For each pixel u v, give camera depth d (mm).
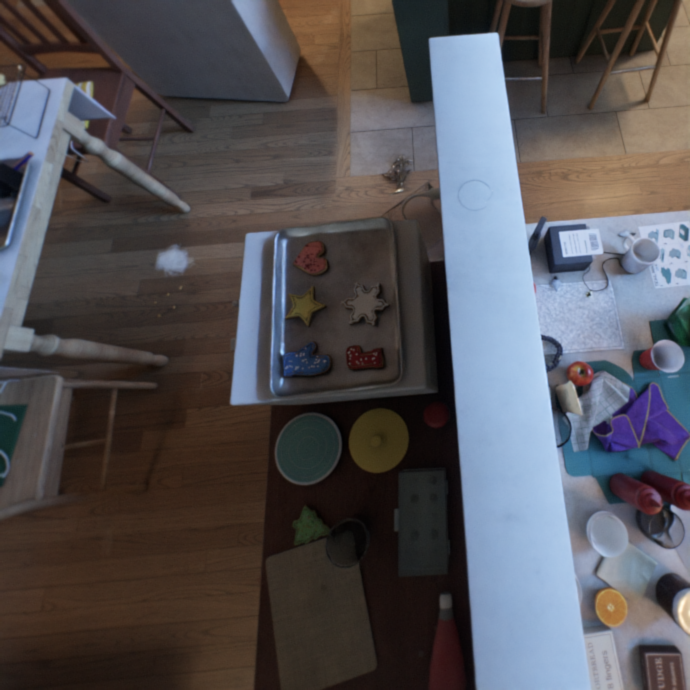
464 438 438
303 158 2137
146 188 1789
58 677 1469
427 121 2198
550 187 2062
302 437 891
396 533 859
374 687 779
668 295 1094
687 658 850
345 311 718
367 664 787
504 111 570
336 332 707
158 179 1930
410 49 1907
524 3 1620
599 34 2037
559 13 2053
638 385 1020
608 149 2127
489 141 555
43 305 1906
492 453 433
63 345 1337
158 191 1836
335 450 882
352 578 832
